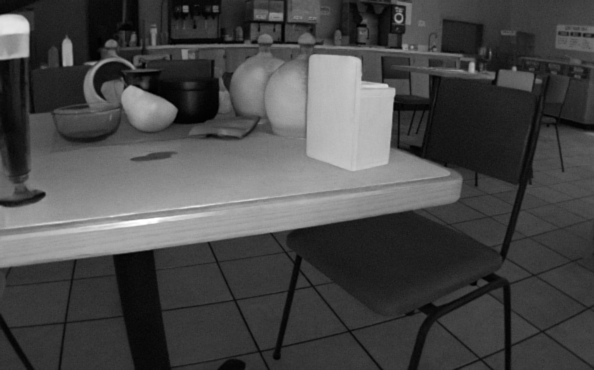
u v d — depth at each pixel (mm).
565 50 6435
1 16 315
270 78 671
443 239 1046
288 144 627
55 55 2162
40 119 836
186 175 473
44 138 653
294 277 1182
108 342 1268
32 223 331
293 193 426
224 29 5356
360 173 498
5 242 309
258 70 752
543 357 1224
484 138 1057
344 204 434
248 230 399
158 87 790
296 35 5763
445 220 2339
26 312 1360
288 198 414
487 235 2150
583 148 4443
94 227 340
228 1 5562
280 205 406
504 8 7320
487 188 2905
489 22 7278
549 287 1639
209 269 1769
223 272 1752
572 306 1492
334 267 912
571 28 6232
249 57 802
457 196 501
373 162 522
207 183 448
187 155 556
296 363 1243
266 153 574
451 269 900
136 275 721
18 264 319
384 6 5777
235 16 5663
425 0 6661
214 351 1278
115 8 12317
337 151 513
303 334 1382
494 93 1031
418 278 863
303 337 1366
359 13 6057
